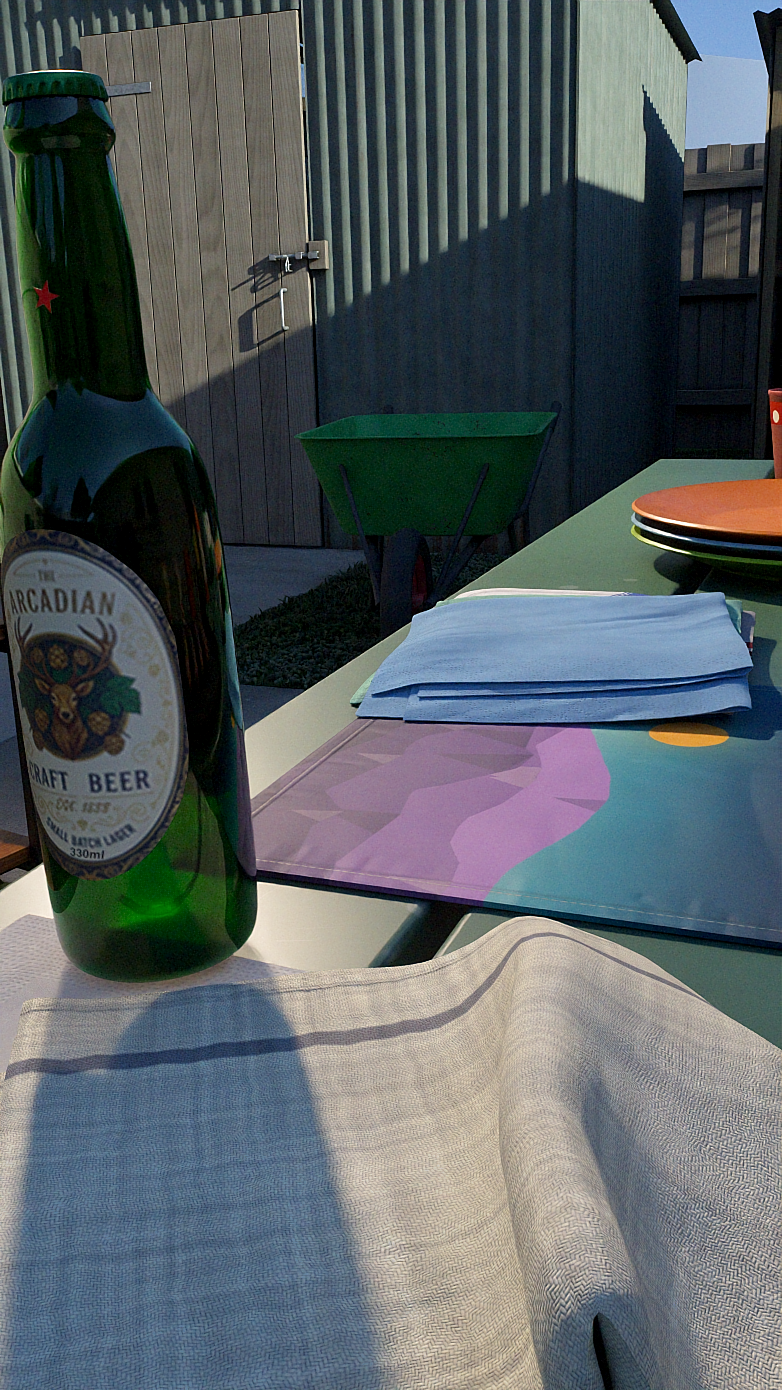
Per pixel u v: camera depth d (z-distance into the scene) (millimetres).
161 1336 217
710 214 7682
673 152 6156
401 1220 242
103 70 4925
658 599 674
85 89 291
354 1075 290
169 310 5097
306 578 4587
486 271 4633
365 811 453
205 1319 220
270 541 5212
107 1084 289
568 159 4424
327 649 3538
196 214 4945
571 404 4652
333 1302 223
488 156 4525
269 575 4663
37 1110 279
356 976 339
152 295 5106
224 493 5229
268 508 5175
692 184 7633
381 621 3101
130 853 322
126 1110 280
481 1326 215
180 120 4866
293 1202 249
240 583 4537
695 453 8083
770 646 664
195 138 4863
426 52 4508
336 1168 258
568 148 4414
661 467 1423
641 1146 236
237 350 5036
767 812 441
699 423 8031
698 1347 205
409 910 383
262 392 5046
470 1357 209
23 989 343
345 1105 279
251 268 4922
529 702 554
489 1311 217
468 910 383
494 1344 210
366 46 4578
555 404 4257
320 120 4696
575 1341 156
